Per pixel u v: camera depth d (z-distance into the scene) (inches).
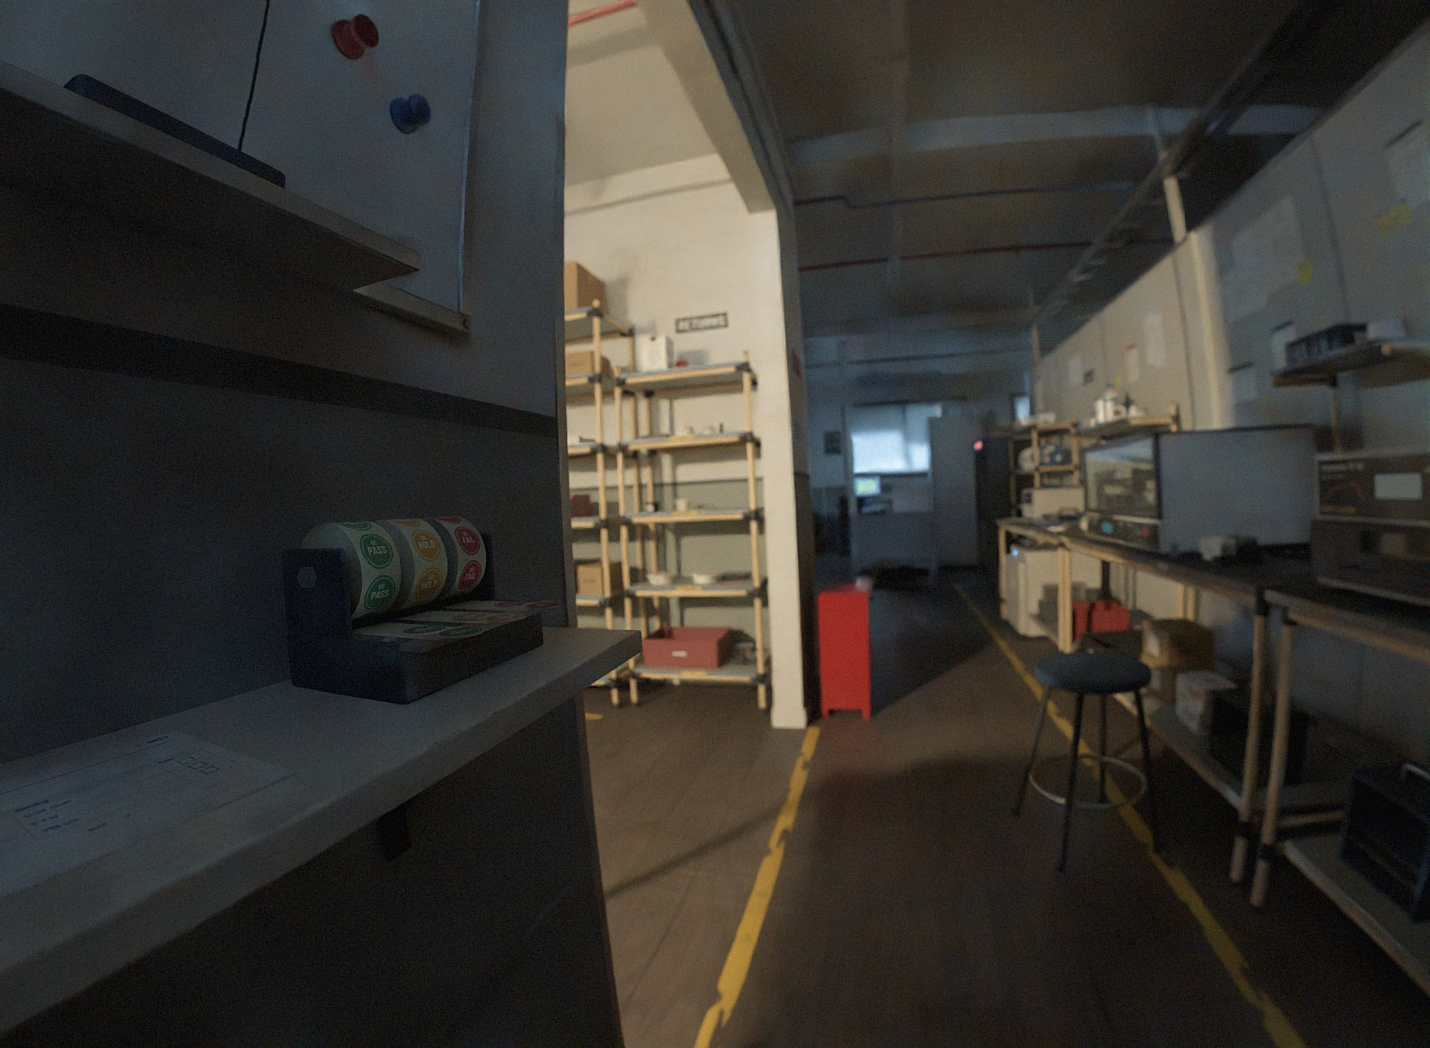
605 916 26.69
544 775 23.25
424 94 16.83
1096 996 34.18
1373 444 51.47
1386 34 63.22
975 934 43.45
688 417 122.88
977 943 42.31
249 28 10.59
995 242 166.50
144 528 9.56
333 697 11.40
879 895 50.60
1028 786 67.94
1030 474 194.20
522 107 23.47
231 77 10.39
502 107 22.01
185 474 10.49
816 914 48.66
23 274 7.21
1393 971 27.30
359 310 15.41
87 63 7.36
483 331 21.19
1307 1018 26.65
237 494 11.71
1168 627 72.76
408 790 8.43
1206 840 49.69
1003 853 54.72
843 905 49.64
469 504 20.12
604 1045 24.85
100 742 7.89
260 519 12.27
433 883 16.33
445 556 14.59
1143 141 98.50
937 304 228.07
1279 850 37.60
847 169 115.53
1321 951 31.69
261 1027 9.88
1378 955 29.19
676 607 123.78
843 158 111.43
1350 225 50.62
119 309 9.02
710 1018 36.93
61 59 6.90
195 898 4.92
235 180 8.68
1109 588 140.13
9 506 7.12
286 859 6.16
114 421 9.01
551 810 23.44
